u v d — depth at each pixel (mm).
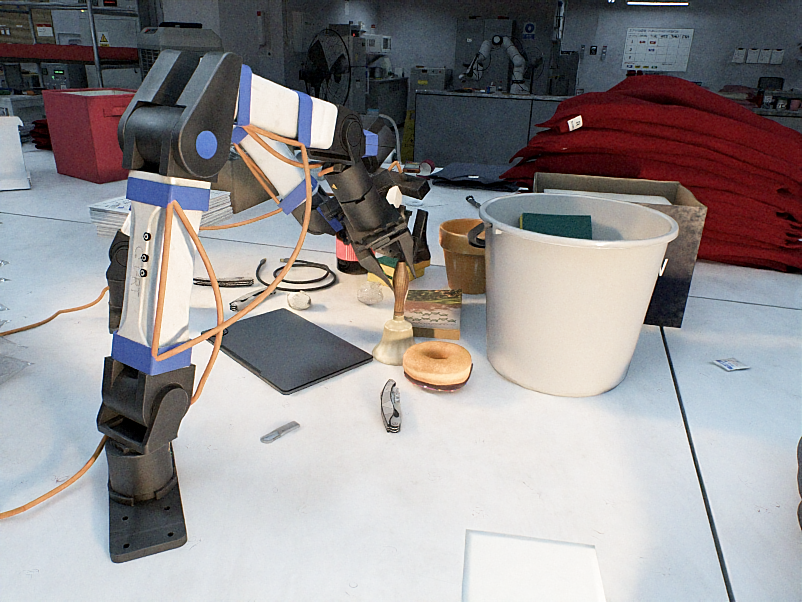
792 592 582
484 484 711
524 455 765
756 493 712
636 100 1581
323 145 767
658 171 1484
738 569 606
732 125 1471
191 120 572
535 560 608
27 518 640
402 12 10700
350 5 9535
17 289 1208
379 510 666
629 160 1507
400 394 889
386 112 10088
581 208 1022
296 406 851
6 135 2060
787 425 846
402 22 10757
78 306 1142
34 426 789
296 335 1039
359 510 665
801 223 1457
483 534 638
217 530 632
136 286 613
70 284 1241
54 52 5690
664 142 1489
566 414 854
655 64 13956
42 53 5728
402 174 1105
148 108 604
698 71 13789
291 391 879
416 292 1205
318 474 719
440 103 6963
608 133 1499
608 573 596
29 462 723
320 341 1021
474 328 1106
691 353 1041
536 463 751
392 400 873
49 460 727
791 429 837
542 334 859
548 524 655
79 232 1568
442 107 6972
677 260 1093
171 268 617
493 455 763
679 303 1119
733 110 1786
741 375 975
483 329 1103
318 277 1322
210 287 1249
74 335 1031
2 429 781
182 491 685
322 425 811
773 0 12971
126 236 1049
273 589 566
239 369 942
